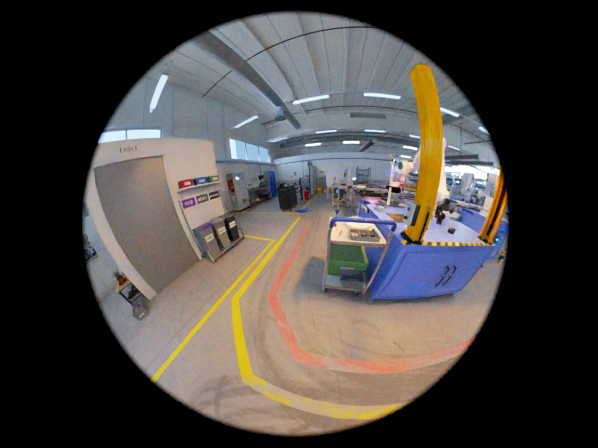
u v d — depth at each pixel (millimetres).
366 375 269
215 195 1949
